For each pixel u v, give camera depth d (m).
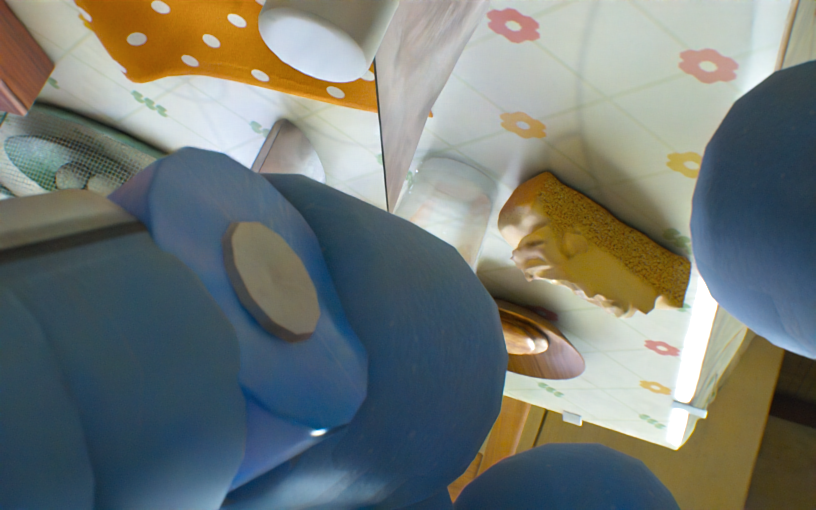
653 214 0.646
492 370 0.070
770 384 2.107
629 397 0.945
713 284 0.073
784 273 0.065
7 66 0.736
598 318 0.816
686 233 0.651
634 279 0.662
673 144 0.572
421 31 0.247
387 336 0.059
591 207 0.653
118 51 0.672
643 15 0.490
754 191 0.067
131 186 0.051
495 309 0.073
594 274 0.644
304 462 0.057
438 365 0.064
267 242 0.054
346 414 0.053
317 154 0.748
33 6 0.712
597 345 0.866
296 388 0.051
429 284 0.065
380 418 0.060
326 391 0.053
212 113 0.753
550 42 0.534
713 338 0.798
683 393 0.888
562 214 0.644
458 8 0.256
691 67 0.510
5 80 0.737
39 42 0.757
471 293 0.070
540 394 1.032
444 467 0.069
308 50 0.197
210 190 0.053
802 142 0.065
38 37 0.751
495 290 0.844
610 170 0.620
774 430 2.599
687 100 0.533
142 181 0.050
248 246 0.053
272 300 0.052
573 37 0.523
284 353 0.051
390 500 0.069
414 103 0.271
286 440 0.050
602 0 0.491
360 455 0.060
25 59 0.750
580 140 0.603
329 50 0.195
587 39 0.521
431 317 0.064
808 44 0.531
